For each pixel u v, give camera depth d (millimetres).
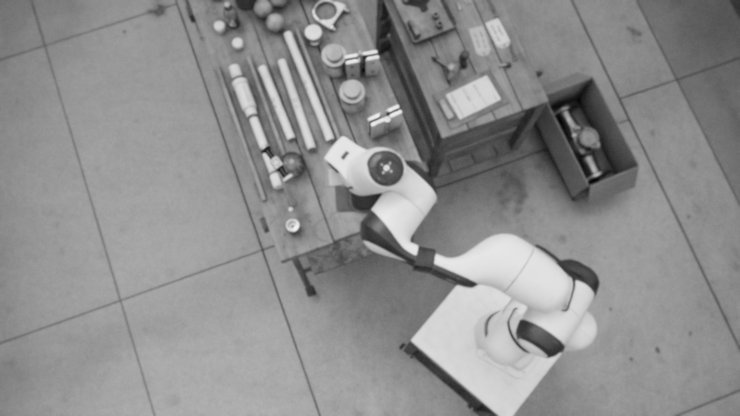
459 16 2319
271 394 2486
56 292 2554
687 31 2855
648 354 2540
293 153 1828
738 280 2612
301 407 2478
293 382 2497
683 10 2876
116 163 2668
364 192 1271
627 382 2517
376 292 2574
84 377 2488
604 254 2621
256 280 2576
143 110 2717
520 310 1596
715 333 2562
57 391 2476
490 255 1197
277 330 2537
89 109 2715
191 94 2736
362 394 2491
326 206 1854
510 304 1636
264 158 1849
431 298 2572
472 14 2322
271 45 1956
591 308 2574
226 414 2468
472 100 2248
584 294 1272
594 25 2833
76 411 2462
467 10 2325
